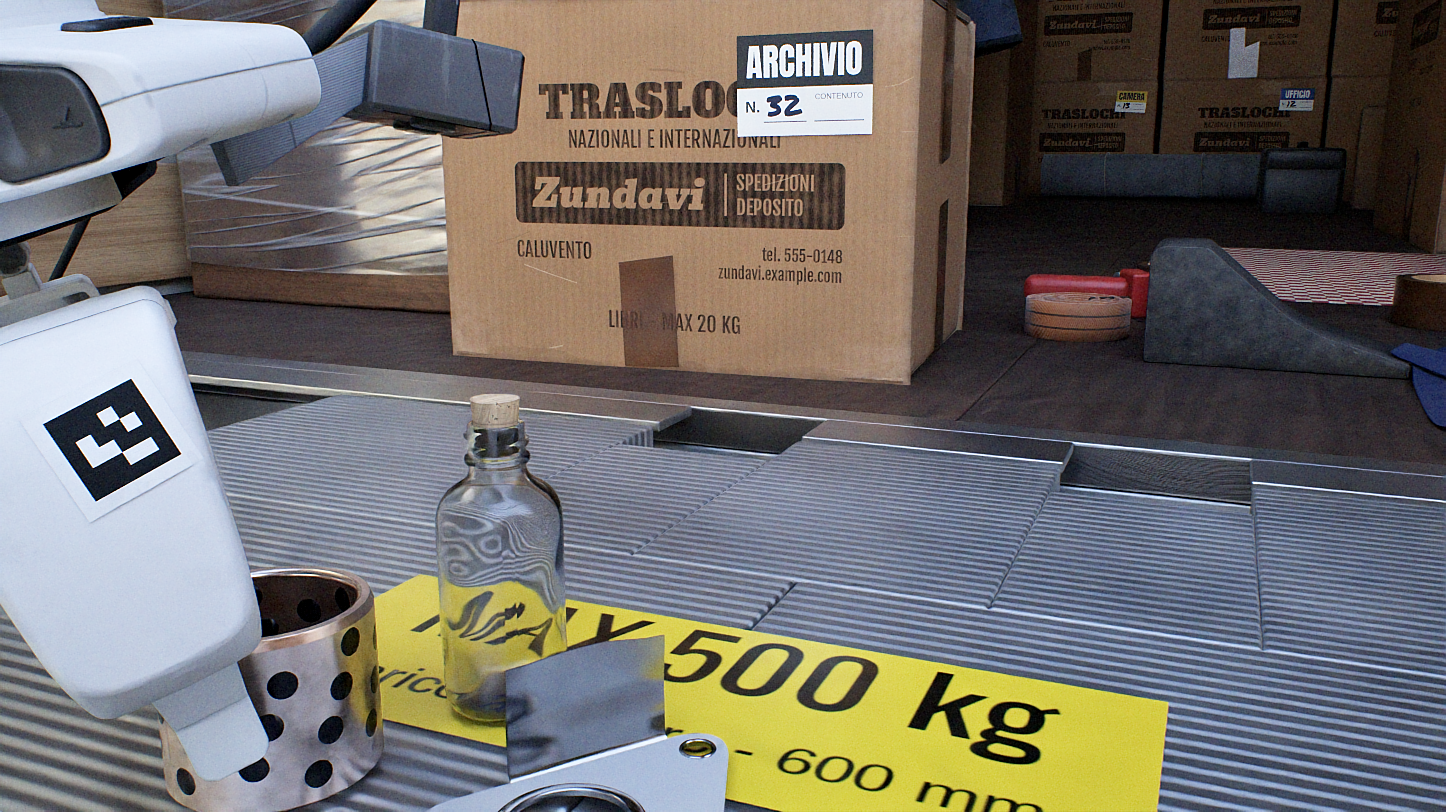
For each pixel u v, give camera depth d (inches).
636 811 12.18
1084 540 21.27
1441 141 79.05
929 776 13.24
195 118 9.35
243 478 25.22
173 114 9.14
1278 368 37.38
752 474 25.56
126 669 8.79
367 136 49.72
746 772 13.32
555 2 36.31
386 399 33.15
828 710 14.79
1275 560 20.25
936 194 38.22
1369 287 59.57
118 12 52.35
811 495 24.02
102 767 13.45
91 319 9.17
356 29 48.86
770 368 36.45
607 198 37.07
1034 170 173.16
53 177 9.31
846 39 33.58
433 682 15.56
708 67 35.14
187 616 8.96
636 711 13.53
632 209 36.86
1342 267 69.59
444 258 49.42
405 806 12.66
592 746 13.30
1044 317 43.55
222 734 11.40
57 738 14.11
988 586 19.04
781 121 34.69
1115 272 67.28
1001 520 22.41
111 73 8.87
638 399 33.03
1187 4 161.04
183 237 56.68
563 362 38.81
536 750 12.95
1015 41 115.40
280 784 12.33
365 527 21.97
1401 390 34.50
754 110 34.89
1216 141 163.05
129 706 9.02
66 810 12.58
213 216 54.00
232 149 11.82
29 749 13.86
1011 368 37.90
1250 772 13.37
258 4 50.59
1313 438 28.77
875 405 32.43
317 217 51.64
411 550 20.72
